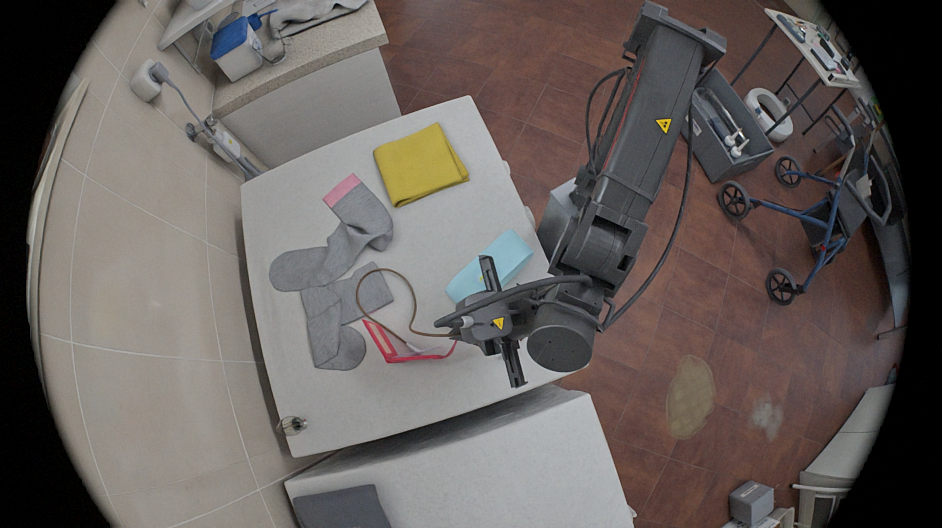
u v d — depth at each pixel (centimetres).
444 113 69.4
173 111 55.0
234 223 74.8
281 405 55.9
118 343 31.5
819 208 96.2
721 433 122.5
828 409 115.7
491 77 175.1
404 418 54.7
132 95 40.2
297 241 63.8
